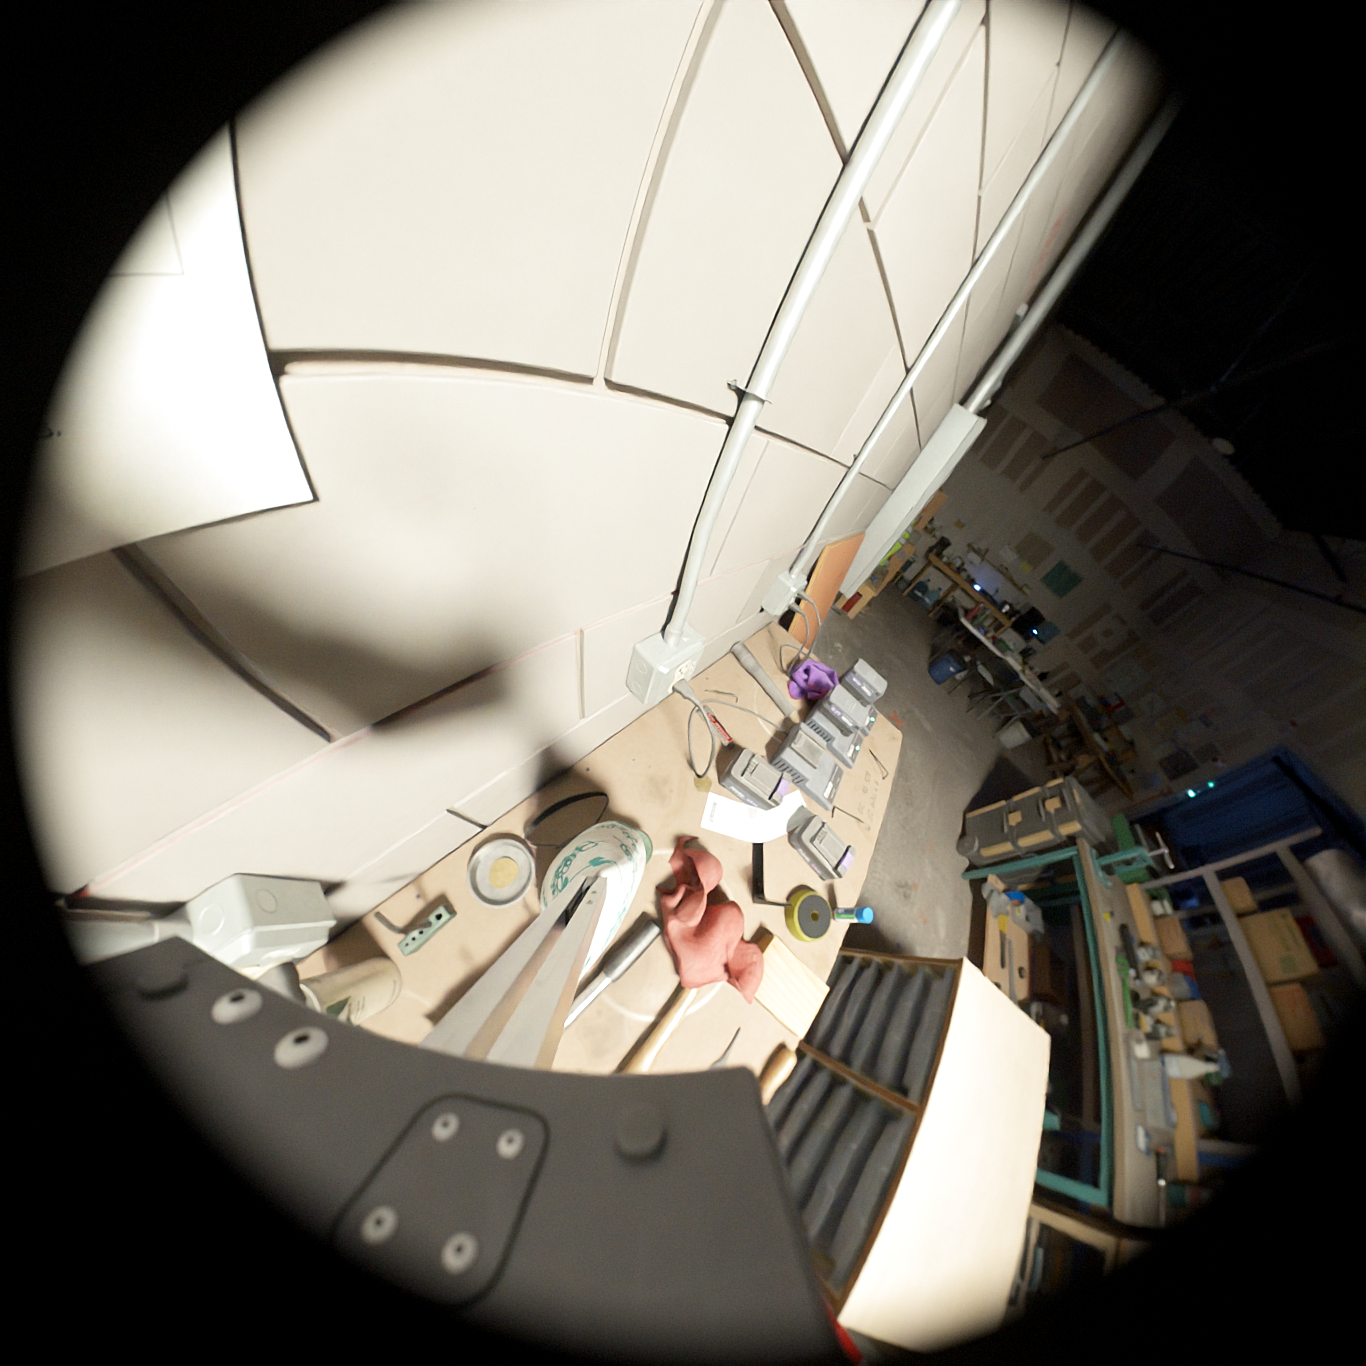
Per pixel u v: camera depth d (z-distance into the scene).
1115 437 2.443
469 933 0.255
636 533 0.233
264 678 0.073
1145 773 2.188
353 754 0.129
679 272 0.101
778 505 0.408
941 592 5.028
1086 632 3.675
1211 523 1.967
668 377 0.148
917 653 3.551
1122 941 0.631
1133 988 0.486
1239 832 2.274
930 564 4.517
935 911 1.329
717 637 0.648
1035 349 2.561
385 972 0.168
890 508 1.197
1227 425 1.068
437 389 0.075
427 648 0.143
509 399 0.098
